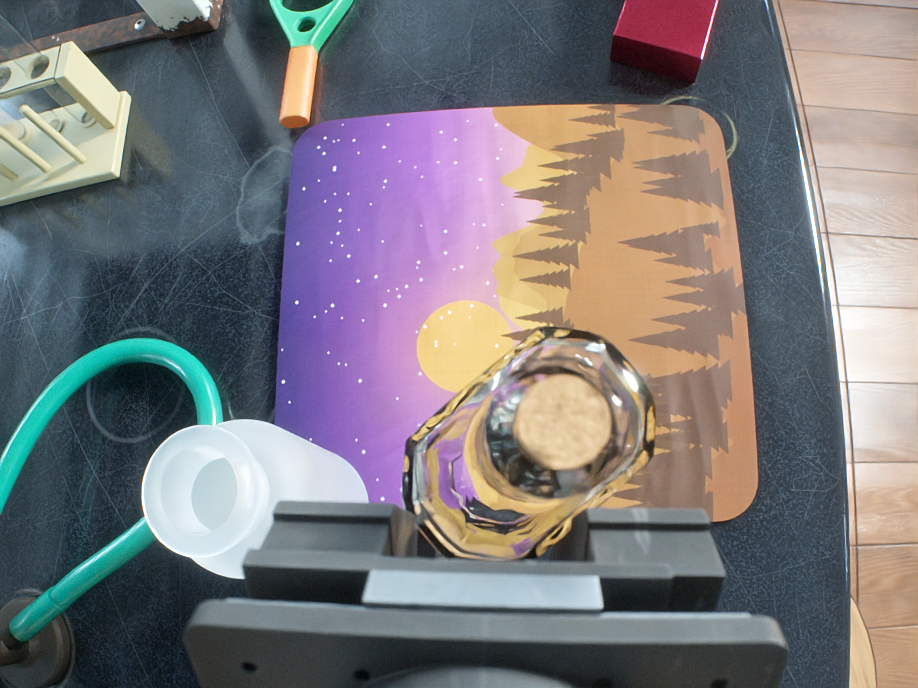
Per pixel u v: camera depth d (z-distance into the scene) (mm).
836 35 1188
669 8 353
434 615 108
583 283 364
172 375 390
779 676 104
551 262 367
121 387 393
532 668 106
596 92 379
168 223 402
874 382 1114
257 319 387
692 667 104
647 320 358
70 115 412
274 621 107
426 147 384
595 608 109
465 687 102
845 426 1112
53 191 414
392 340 373
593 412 113
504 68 387
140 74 420
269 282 388
